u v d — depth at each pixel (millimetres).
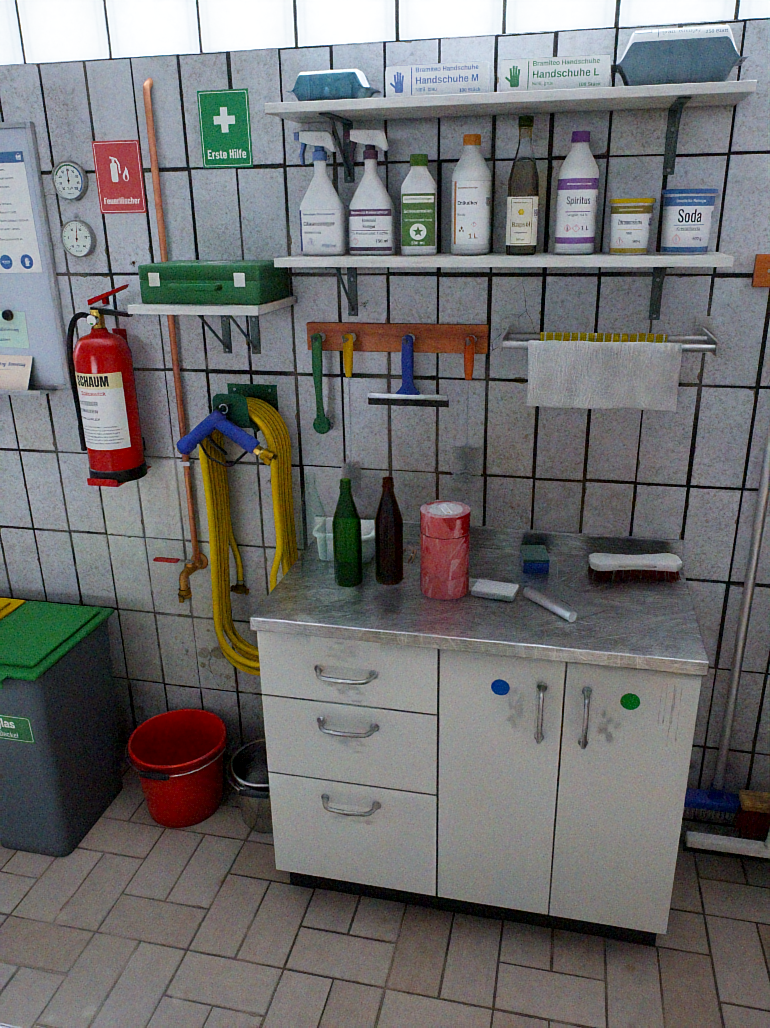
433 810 1888
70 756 2221
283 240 1990
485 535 2124
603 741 1724
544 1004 1827
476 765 1817
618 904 1862
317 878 2137
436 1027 1779
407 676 1777
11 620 2278
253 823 2339
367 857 1982
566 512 2068
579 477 2029
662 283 1741
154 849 2291
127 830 2364
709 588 2053
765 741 2164
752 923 2025
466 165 1716
